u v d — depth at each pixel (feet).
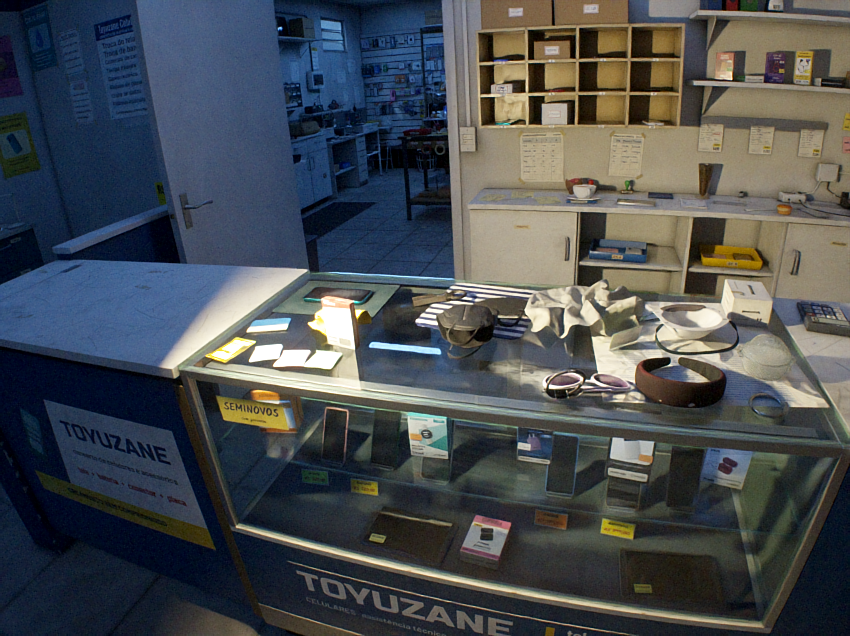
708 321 3.273
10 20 9.807
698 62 6.921
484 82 7.560
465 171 8.679
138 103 10.036
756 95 6.842
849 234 6.174
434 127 18.395
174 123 6.655
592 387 2.780
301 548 3.778
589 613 3.167
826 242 6.320
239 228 8.260
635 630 3.118
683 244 7.239
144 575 5.343
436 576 3.448
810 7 6.107
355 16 26.088
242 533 3.949
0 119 10.027
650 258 7.631
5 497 6.448
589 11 6.511
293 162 9.925
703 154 7.424
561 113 7.144
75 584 5.181
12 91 10.193
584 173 8.104
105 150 10.815
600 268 8.620
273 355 3.370
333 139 22.560
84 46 9.867
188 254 7.169
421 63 26.462
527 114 7.264
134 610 4.915
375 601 3.783
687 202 7.098
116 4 9.245
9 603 4.872
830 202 7.027
